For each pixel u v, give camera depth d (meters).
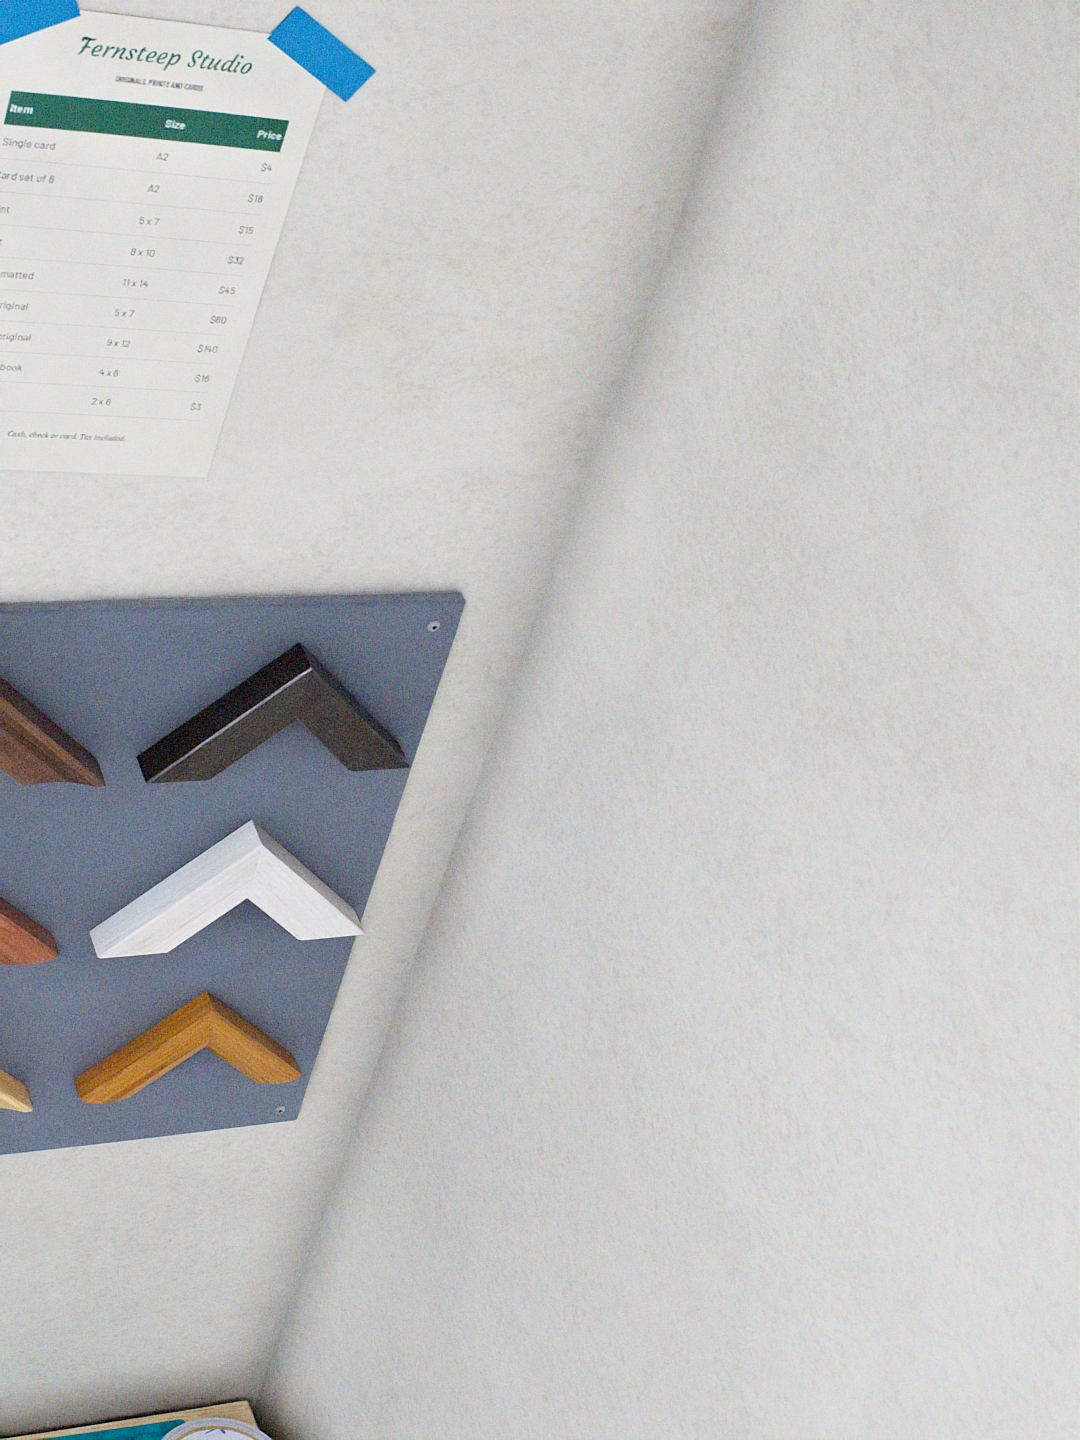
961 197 0.784
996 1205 0.792
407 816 1.171
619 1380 1.059
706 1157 0.977
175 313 0.894
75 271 0.861
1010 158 0.757
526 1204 1.143
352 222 0.898
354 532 1.018
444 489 1.021
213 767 1.045
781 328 0.895
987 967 0.793
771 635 0.913
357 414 0.970
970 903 0.801
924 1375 0.833
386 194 0.895
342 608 1.034
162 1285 1.401
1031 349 0.755
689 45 0.899
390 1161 1.305
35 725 0.982
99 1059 1.197
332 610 1.033
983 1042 0.796
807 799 0.895
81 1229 1.322
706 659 0.960
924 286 0.807
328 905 1.148
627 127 0.917
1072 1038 0.751
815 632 0.884
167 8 0.797
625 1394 1.054
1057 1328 0.760
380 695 1.085
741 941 0.944
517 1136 1.149
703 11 0.890
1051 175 0.738
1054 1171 0.761
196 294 0.892
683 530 0.972
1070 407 0.738
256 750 1.077
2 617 0.957
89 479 0.937
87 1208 1.309
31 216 0.835
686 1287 0.997
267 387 0.940
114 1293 1.386
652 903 1.012
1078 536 0.738
